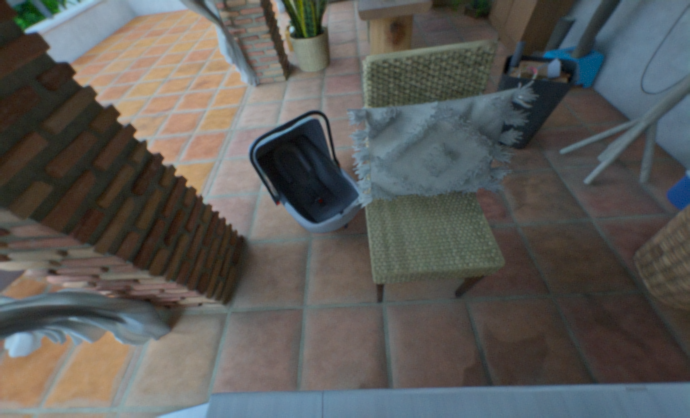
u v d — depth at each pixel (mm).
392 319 1162
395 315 1170
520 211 1425
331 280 1303
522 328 1085
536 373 989
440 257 832
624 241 1261
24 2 3612
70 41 3734
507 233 1355
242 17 2177
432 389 394
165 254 919
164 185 942
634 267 1183
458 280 1236
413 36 2969
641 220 1317
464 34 2854
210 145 2115
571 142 1697
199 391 1076
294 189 1519
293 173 1533
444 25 3060
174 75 3039
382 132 760
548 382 969
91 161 706
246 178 1829
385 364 1060
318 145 1497
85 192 674
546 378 977
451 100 728
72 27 3774
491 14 2842
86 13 3988
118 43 4000
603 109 1858
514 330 1083
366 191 937
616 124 1752
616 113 1818
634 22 1696
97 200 711
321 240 1452
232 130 2213
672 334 1017
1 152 531
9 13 547
